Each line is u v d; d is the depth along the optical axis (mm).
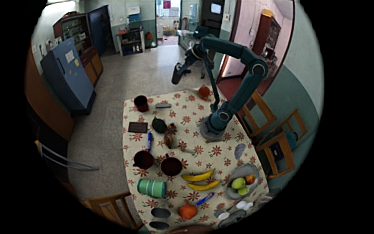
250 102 1378
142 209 119
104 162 706
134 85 1853
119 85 1836
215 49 250
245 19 1103
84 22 1182
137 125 489
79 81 1004
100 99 1506
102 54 3312
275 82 646
